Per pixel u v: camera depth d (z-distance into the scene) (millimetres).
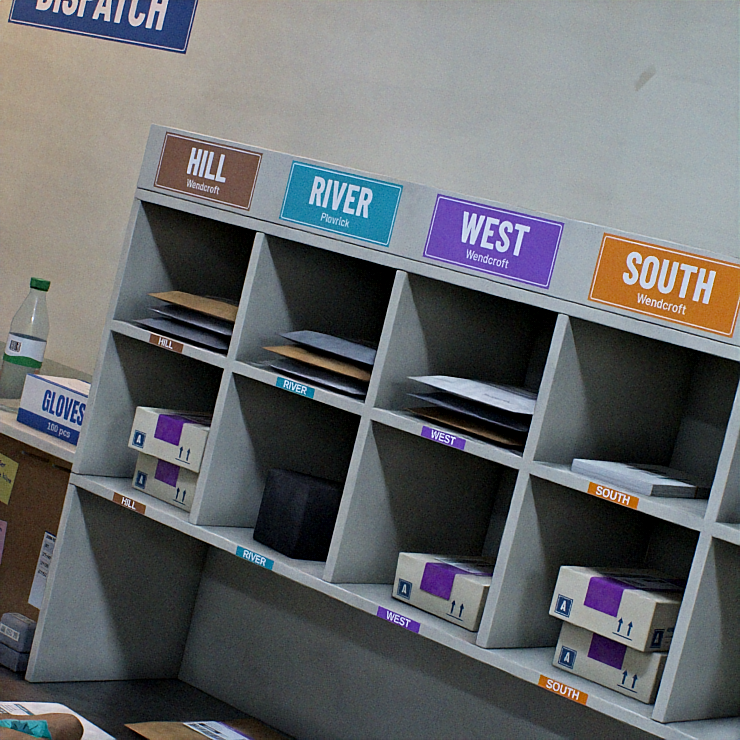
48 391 3076
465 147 2799
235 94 3122
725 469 2094
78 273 3333
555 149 2694
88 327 3302
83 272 3324
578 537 2371
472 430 2356
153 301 2816
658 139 2583
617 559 2447
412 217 2418
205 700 2951
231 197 2631
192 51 3199
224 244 2893
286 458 2719
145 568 2928
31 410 3100
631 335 2354
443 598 2394
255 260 2591
